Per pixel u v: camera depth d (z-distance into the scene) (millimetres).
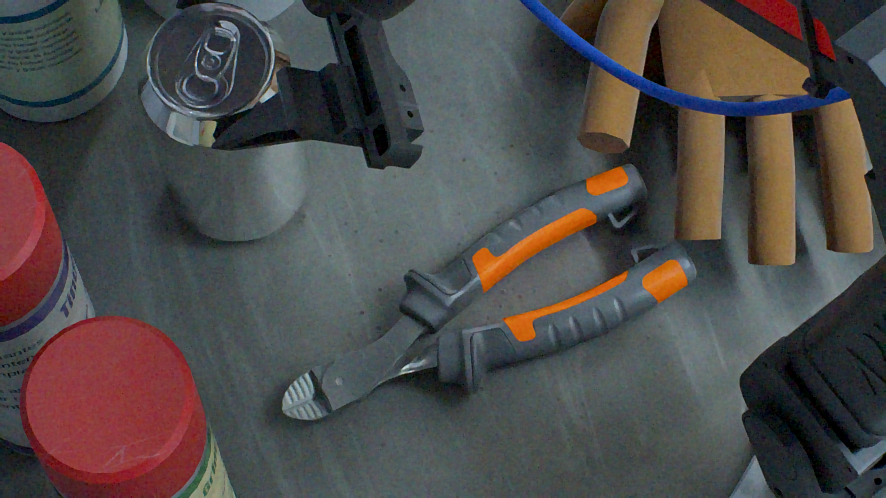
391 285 1174
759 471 1124
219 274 1175
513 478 1140
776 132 1150
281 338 1164
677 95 913
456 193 1191
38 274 981
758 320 1169
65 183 1192
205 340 1163
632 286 1151
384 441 1146
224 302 1170
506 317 1168
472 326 1145
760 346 1164
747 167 1197
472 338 1139
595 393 1155
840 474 999
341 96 1011
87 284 1173
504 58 1218
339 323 1167
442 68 1215
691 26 1173
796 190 1193
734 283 1175
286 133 1065
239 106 1067
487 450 1145
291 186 1152
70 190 1190
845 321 905
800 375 983
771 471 1039
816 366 961
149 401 938
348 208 1188
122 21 1196
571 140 1202
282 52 1089
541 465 1142
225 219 1148
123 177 1193
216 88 1075
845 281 1176
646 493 1138
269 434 1146
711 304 1172
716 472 1141
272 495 1136
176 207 1169
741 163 1198
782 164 1143
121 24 1193
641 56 1172
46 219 972
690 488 1139
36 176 975
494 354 1142
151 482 943
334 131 1011
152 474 936
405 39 1221
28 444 1122
